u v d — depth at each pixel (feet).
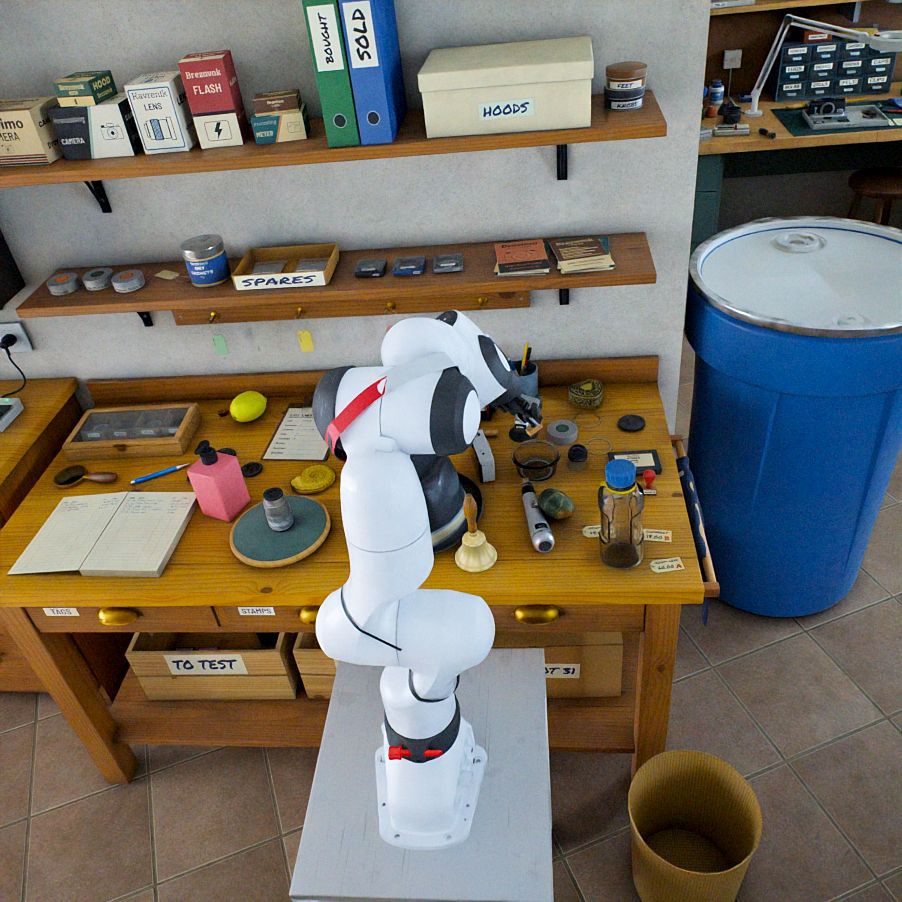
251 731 6.658
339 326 6.574
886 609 7.655
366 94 4.771
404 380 3.289
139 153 5.318
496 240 6.012
